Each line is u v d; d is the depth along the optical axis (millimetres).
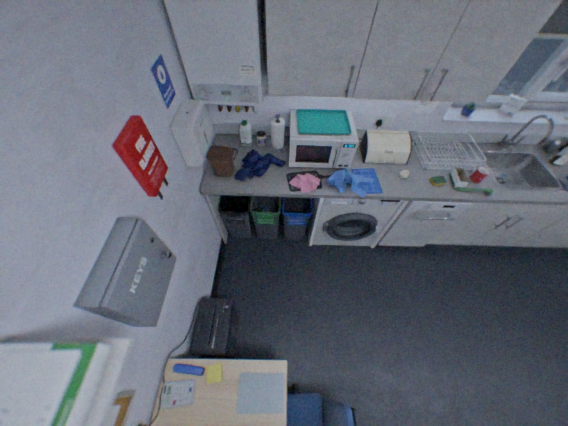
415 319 2074
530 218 1962
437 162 1899
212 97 1447
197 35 1188
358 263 2350
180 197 1381
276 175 1762
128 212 920
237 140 1970
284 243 2448
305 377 1813
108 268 750
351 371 1844
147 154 963
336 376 1823
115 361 507
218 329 1561
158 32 1098
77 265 698
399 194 1697
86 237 727
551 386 1836
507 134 1911
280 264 2317
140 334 1025
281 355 1888
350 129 1638
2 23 500
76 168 685
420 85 1345
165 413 1122
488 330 2045
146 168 960
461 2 1047
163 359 1237
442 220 1963
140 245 849
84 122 707
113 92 822
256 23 1145
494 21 1102
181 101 1349
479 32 1137
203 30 1170
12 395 429
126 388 943
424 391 1789
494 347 1973
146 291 896
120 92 857
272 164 1825
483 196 1713
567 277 2342
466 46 1185
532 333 2044
